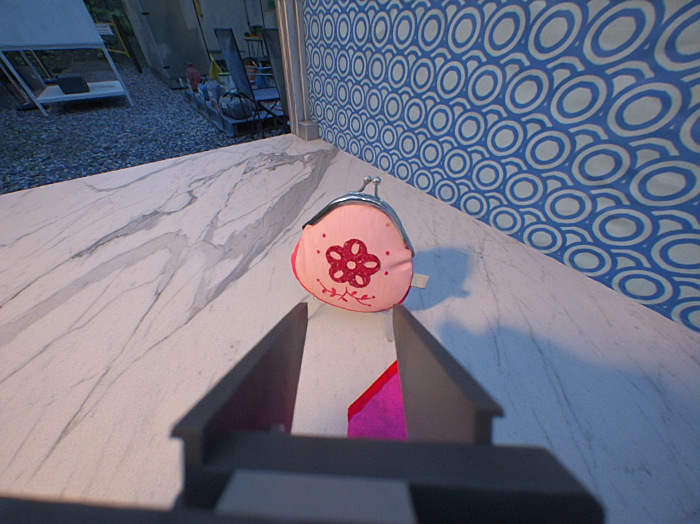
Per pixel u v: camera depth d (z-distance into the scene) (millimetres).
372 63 384
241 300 244
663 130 189
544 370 194
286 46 489
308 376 191
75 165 2182
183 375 191
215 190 408
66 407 175
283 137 604
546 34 219
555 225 273
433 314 232
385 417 169
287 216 352
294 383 86
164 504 139
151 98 4222
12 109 3702
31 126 3043
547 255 292
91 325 223
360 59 400
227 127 2793
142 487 144
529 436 163
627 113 200
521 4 224
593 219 244
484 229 330
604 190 229
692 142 180
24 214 356
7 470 149
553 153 249
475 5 251
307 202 380
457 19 269
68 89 3384
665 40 173
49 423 168
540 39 223
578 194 246
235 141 2616
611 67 197
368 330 220
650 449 157
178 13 4232
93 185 421
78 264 281
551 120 240
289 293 250
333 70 462
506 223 316
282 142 578
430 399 57
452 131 325
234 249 300
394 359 201
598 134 218
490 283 261
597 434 163
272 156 515
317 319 228
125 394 181
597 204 237
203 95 3036
